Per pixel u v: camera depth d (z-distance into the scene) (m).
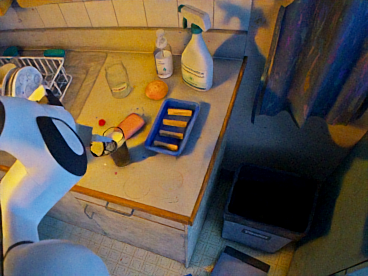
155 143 0.922
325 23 0.660
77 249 0.296
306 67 0.810
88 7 0.998
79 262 0.282
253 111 1.069
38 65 1.273
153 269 1.701
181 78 0.977
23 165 0.443
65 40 1.185
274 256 1.474
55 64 1.230
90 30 1.080
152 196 0.893
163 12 0.895
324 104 0.906
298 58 0.797
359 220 0.800
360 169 0.894
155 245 1.426
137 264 1.746
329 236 1.014
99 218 1.395
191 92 0.947
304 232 1.085
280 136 1.179
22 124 0.423
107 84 1.091
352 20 0.576
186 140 0.873
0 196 0.487
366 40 0.639
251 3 0.740
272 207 1.455
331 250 0.953
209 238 1.632
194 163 0.872
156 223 1.079
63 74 1.172
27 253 0.308
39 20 1.152
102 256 1.845
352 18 0.571
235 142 1.358
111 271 1.794
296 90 0.906
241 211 1.602
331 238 0.988
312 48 0.746
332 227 1.011
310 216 1.092
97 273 0.284
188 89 0.955
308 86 0.832
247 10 0.764
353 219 0.845
